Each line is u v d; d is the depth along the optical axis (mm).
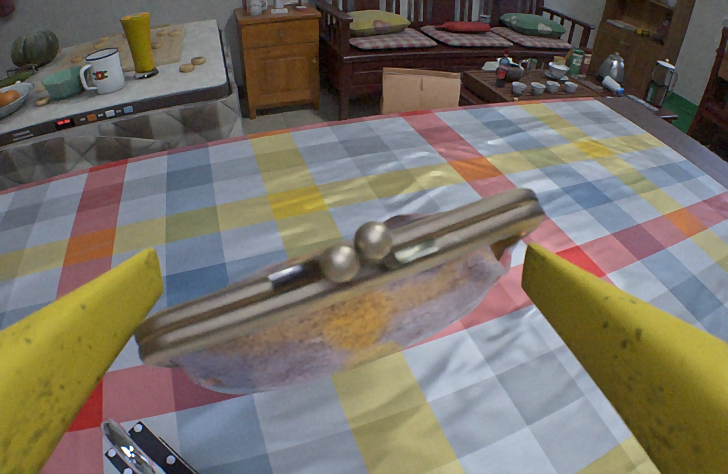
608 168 448
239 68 2454
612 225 364
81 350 64
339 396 233
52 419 53
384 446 210
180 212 359
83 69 792
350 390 236
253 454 203
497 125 514
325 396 233
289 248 328
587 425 215
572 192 404
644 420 54
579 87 1629
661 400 51
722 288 300
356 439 213
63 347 59
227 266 310
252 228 345
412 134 482
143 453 135
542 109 568
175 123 882
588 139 503
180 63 1015
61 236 328
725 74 1918
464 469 199
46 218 347
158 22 2087
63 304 64
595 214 376
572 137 504
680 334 53
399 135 478
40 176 832
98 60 804
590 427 214
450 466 201
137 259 91
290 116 2369
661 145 513
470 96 1579
